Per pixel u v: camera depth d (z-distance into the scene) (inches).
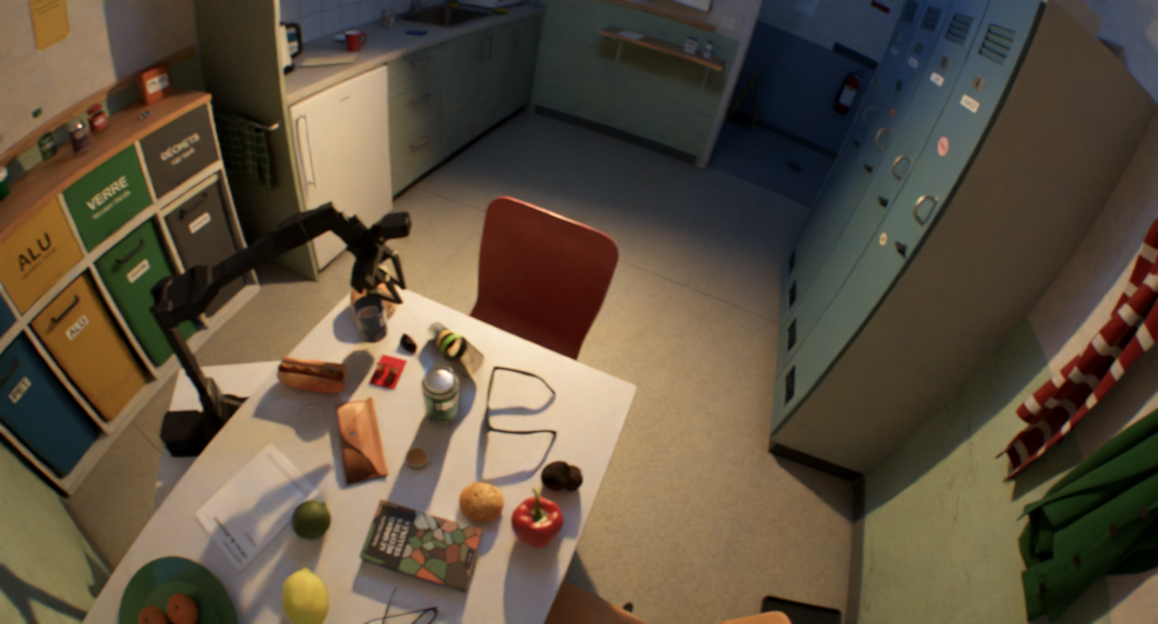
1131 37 20.56
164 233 50.81
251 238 80.29
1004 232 36.60
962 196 36.94
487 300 56.78
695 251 106.96
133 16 38.81
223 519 24.25
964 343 46.17
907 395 54.21
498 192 109.96
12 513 18.67
